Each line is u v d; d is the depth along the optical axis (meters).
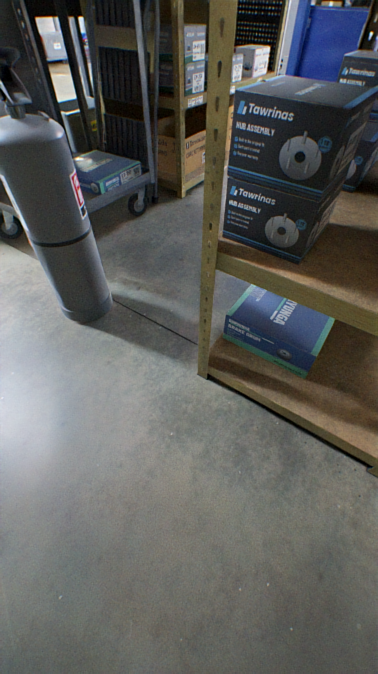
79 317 1.116
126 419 0.882
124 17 1.352
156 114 1.495
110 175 1.401
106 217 1.668
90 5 1.371
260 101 0.444
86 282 1.020
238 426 0.878
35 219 0.822
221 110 0.430
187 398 0.934
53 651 0.568
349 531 0.712
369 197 0.797
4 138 0.681
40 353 1.032
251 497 0.754
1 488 0.751
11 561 0.656
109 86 1.566
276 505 0.744
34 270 1.335
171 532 0.700
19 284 1.269
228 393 0.950
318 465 0.811
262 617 0.608
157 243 1.510
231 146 0.510
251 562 0.667
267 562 0.668
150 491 0.756
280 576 0.653
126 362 1.018
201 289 0.707
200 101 1.604
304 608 0.619
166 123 2.064
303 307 0.940
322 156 0.444
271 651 0.577
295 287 0.558
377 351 0.979
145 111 1.341
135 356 1.036
